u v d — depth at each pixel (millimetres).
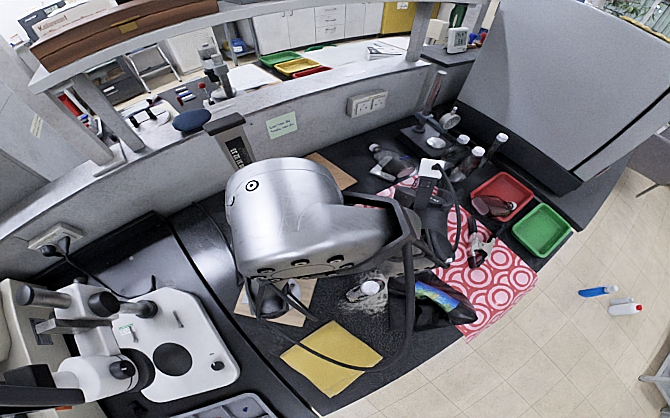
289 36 2476
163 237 644
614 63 304
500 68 544
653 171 1268
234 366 452
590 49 324
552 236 612
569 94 445
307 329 524
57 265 538
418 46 604
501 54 509
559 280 1276
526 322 1165
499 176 706
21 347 340
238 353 495
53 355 398
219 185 702
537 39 403
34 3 1038
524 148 666
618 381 859
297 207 127
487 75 593
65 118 324
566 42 355
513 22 410
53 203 421
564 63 398
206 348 469
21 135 427
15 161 384
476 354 1101
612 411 749
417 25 537
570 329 1107
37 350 368
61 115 315
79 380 209
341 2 288
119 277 584
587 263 1315
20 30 1180
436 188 705
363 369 241
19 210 416
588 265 1307
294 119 623
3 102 377
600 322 1099
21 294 229
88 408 352
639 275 1223
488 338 1141
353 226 133
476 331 511
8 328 359
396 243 143
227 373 441
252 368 477
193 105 952
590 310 1150
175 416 389
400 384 1047
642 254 1304
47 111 292
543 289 1257
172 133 505
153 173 531
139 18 197
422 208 463
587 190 699
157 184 566
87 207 489
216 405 411
